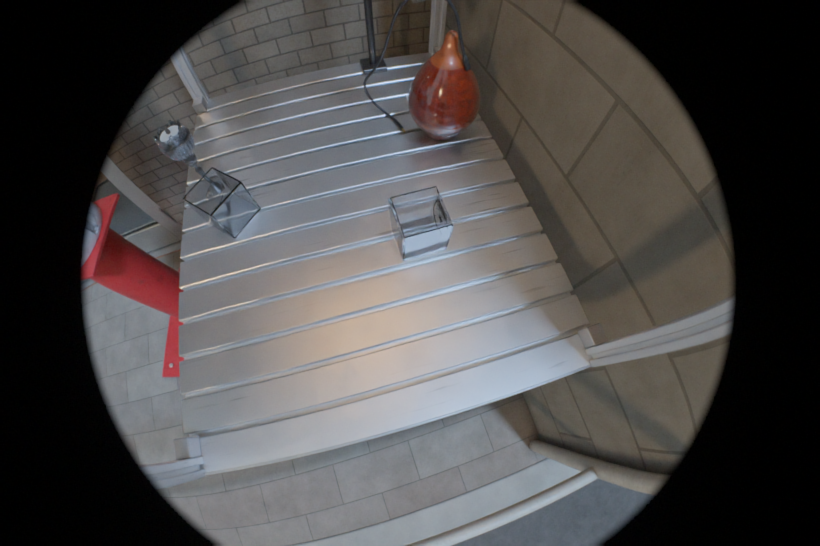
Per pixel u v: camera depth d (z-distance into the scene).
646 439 0.511
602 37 0.357
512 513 0.608
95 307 1.226
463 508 0.963
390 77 0.663
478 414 1.088
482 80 0.730
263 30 0.667
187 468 0.328
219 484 0.972
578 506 1.047
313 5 0.653
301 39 0.730
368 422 0.386
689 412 0.395
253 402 0.392
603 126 0.433
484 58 0.683
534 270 0.472
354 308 0.446
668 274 0.399
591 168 0.491
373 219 0.507
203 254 0.490
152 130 0.781
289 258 0.478
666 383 0.444
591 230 0.540
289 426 0.382
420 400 0.397
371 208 0.516
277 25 0.670
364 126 0.595
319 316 0.441
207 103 0.636
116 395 1.071
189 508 0.921
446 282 0.463
